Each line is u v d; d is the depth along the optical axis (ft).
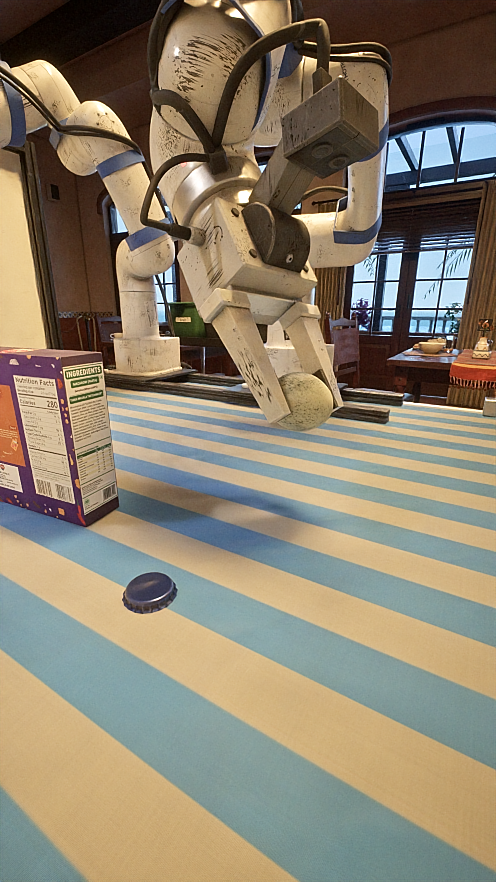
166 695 0.539
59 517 0.992
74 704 0.526
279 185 0.802
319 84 0.702
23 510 1.043
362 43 1.260
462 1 10.718
